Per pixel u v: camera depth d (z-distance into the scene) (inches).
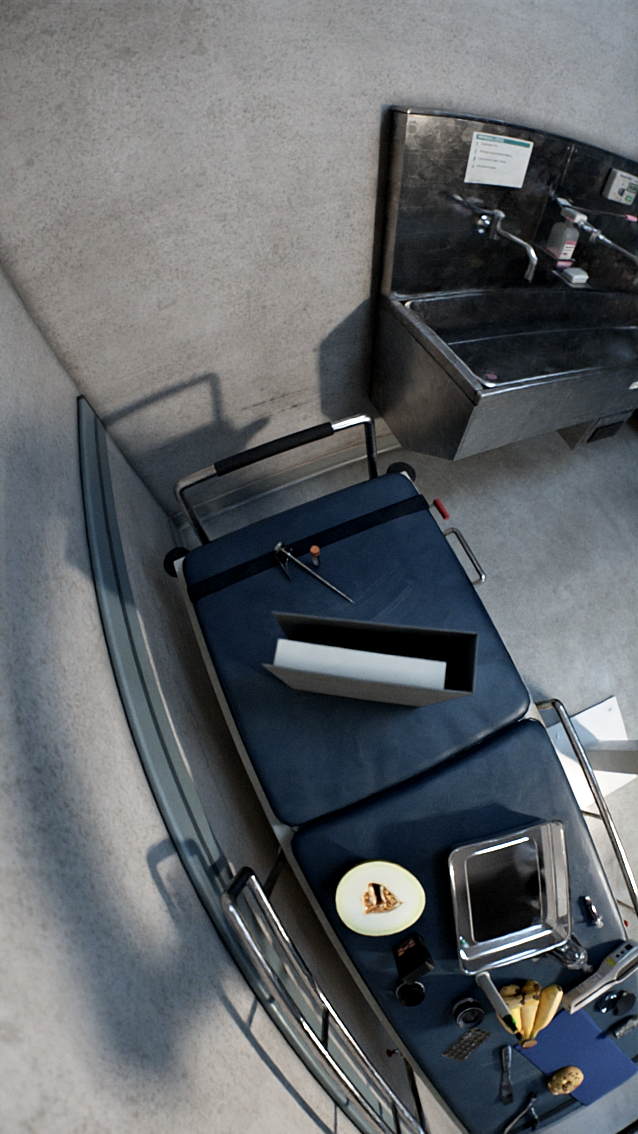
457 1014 18.80
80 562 25.78
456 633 18.53
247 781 44.78
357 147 22.10
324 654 18.34
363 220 30.31
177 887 18.59
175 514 64.40
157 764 23.52
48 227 18.33
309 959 29.34
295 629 21.25
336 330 44.05
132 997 9.66
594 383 38.12
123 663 25.39
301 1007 19.85
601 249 36.56
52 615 19.65
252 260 30.94
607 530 69.23
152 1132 4.53
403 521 34.33
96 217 19.90
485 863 24.94
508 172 24.71
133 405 41.11
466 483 71.80
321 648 18.43
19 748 12.66
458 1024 18.24
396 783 27.61
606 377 37.28
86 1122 3.38
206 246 27.49
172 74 11.22
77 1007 7.11
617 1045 16.57
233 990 16.05
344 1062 18.12
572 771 54.20
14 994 5.48
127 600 30.74
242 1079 10.30
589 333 51.76
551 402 39.13
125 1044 7.39
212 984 14.88
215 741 40.64
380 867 22.32
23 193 14.48
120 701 24.12
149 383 39.49
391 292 37.88
